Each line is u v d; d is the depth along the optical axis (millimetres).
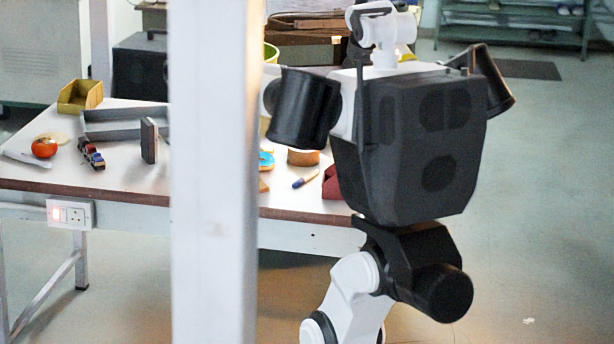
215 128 1183
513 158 4916
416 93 1772
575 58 6670
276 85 1907
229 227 1227
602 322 3454
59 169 2774
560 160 4900
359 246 2544
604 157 4948
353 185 1955
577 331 3396
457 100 1928
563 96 5877
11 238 3999
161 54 4357
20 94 5172
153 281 3681
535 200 4435
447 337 3347
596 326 3429
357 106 1836
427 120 1794
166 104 3203
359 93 1826
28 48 5065
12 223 4130
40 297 3223
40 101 5160
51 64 5064
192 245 1248
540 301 3585
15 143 2960
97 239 4002
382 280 1982
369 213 1945
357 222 2049
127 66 4456
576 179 4673
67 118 3177
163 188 2659
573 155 4967
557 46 6908
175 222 1242
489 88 2012
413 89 1768
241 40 1136
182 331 1299
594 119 5493
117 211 2673
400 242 1910
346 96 1887
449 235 1951
